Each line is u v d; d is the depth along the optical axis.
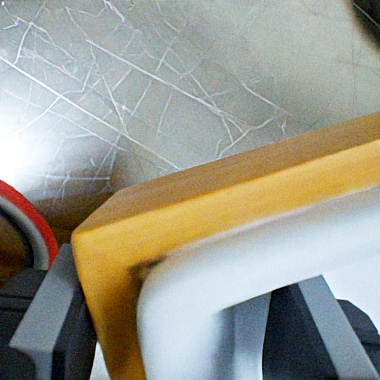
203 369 0.085
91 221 0.086
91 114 0.221
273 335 0.104
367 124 0.110
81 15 0.220
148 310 0.076
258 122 0.258
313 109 0.272
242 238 0.082
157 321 0.075
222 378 0.097
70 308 0.080
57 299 0.082
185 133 0.240
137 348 0.089
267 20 0.261
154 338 0.076
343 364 0.074
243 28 0.255
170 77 0.237
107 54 0.225
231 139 0.251
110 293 0.085
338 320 0.086
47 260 0.202
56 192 0.215
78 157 0.219
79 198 0.219
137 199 0.095
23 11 0.210
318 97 0.274
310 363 0.078
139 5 0.231
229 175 0.094
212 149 0.246
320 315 0.087
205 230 0.086
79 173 0.219
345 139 0.099
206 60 0.246
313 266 0.078
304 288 0.095
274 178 0.086
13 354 0.066
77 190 0.218
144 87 0.232
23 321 0.076
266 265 0.077
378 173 0.091
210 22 0.247
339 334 0.082
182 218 0.084
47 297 0.083
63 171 0.216
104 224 0.082
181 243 0.085
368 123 0.112
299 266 0.078
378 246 0.080
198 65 0.244
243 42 0.254
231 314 0.108
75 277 0.090
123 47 0.228
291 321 0.091
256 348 0.115
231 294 0.076
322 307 0.089
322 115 0.275
